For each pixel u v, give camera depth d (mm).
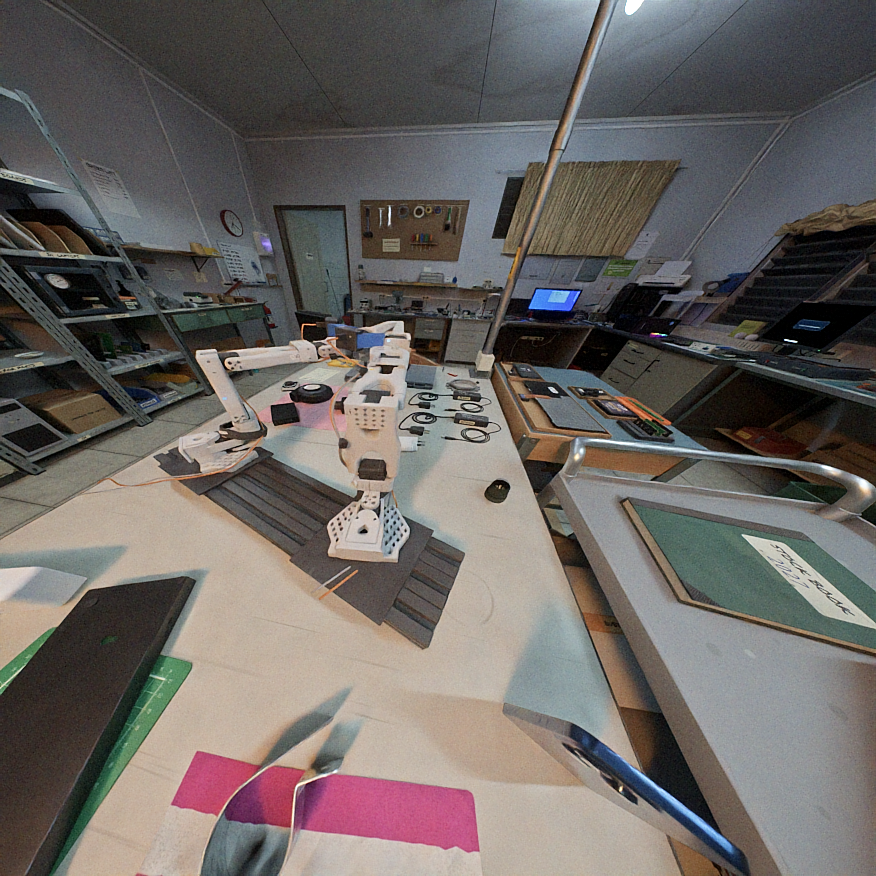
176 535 357
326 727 210
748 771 179
